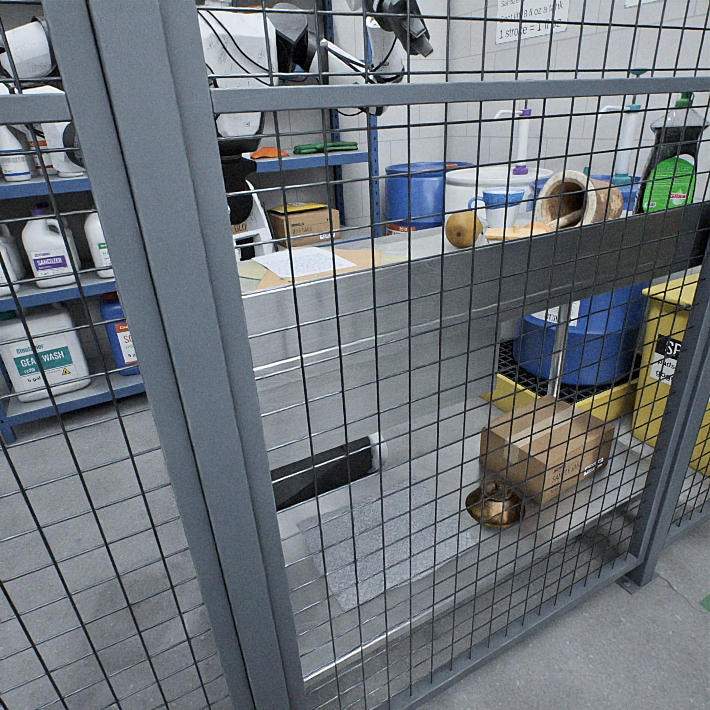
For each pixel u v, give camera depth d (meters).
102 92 0.388
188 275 0.461
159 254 0.442
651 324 1.705
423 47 0.992
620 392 1.952
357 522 1.241
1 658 0.540
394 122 2.847
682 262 0.936
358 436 0.746
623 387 1.951
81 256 2.344
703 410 1.119
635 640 1.189
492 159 2.774
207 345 0.494
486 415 2.091
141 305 0.460
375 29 1.146
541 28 2.298
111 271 2.052
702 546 1.427
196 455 0.534
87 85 0.382
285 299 0.573
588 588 1.187
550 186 1.044
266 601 0.665
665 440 1.108
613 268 0.842
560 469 1.255
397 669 1.156
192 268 0.460
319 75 0.473
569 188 1.061
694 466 1.715
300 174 2.698
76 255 2.177
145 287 0.456
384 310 0.646
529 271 0.710
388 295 0.641
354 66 1.252
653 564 1.294
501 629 1.073
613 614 1.252
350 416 0.724
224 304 0.498
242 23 1.103
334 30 2.511
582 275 0.810
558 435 1.315
